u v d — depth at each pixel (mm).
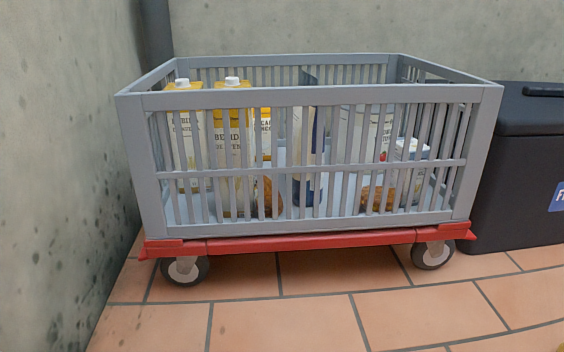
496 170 630
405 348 530
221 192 580
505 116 602
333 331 567
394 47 980
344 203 553
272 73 829
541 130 592
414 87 468
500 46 993
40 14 442
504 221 688
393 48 981
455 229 591
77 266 532
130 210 788
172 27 914
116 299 634
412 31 961
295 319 593
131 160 490
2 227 362
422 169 595
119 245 714
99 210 628
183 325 582
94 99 623
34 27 429
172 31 919
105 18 670
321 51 973
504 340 523
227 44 946
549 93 755
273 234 587
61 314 470
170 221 599
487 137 513
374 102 475
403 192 608
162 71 662
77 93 557
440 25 956
